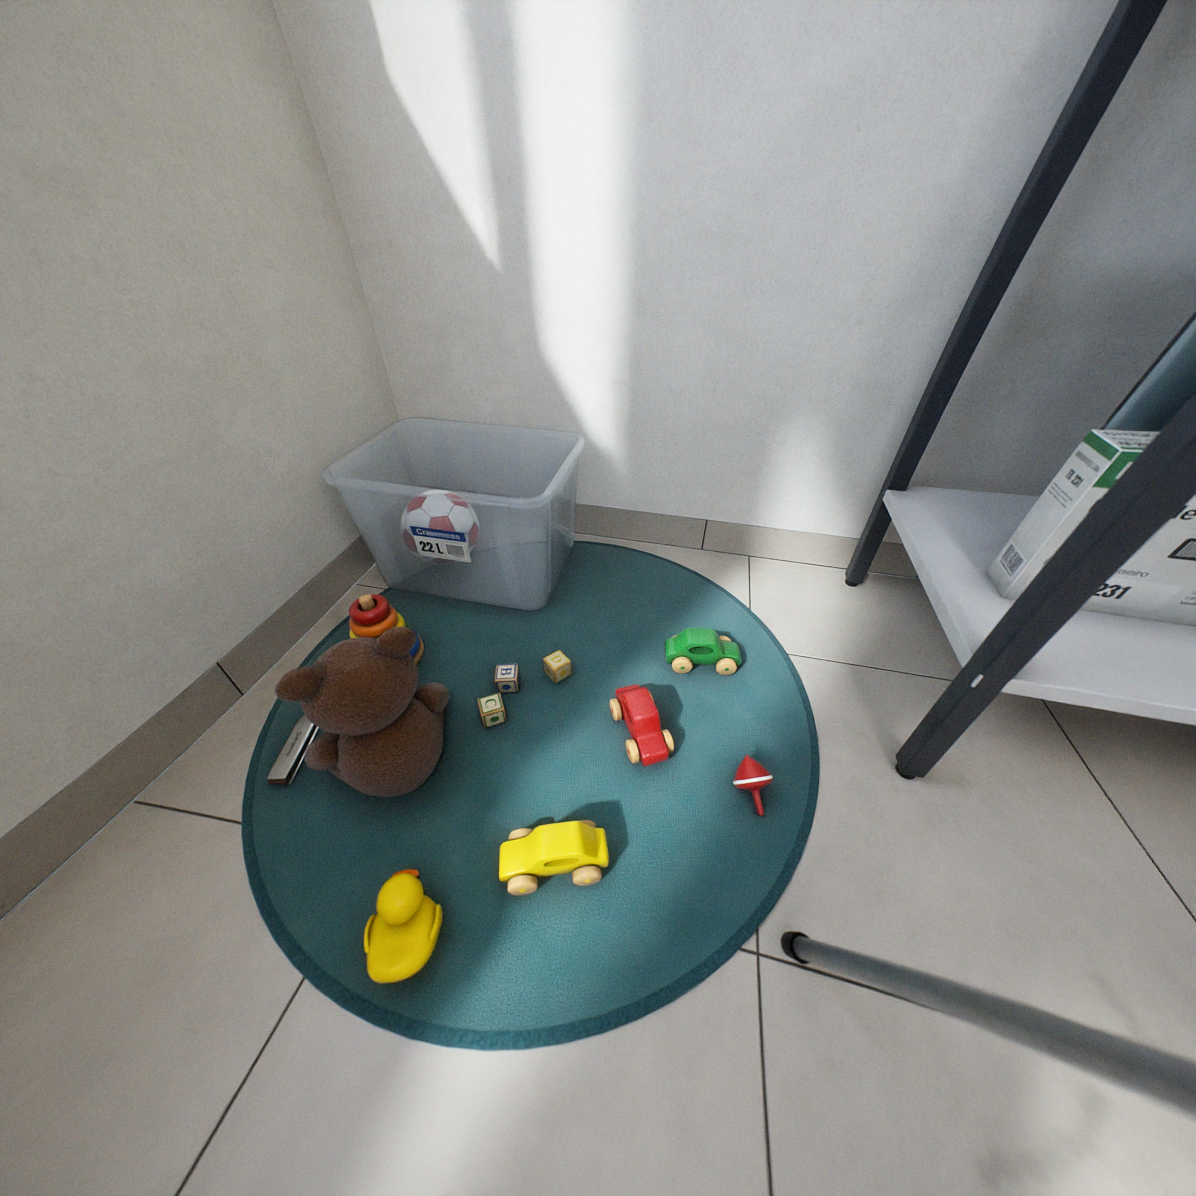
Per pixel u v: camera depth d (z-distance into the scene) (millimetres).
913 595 959
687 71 623
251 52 655
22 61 473
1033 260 666
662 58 621
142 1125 428
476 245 788
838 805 627
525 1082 435
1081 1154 423
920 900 547
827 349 774
